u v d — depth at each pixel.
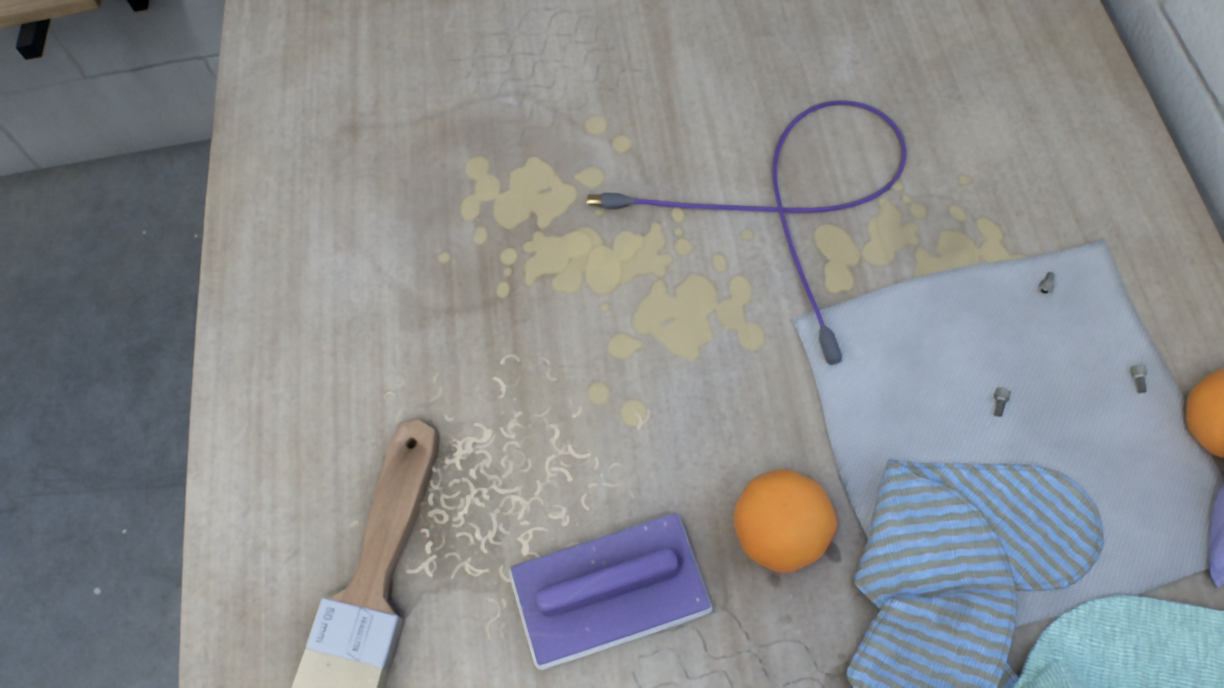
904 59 0.734
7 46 1.527
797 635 0.546
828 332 0.619
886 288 0.643
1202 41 0.663
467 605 0.562
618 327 0.640
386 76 0.749
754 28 0.755
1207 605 0.539
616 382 0.622
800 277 0.647
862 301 0.639
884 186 0.677
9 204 1.784
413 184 0.700
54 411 1.579
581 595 0.523
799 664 0.538
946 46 0.739
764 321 0.637
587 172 0.697
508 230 0.678
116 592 1.434
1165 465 0.578
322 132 0.727
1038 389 0.605
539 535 0.579
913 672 0.524
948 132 0.701
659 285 0.652
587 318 0.644
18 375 1.613
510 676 0.542
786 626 0.548
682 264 0.660
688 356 0.628
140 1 1.466
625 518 0.581
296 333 0.649
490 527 0.583
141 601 1.426
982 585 0.542
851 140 0.701
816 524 0.525
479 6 0.779
